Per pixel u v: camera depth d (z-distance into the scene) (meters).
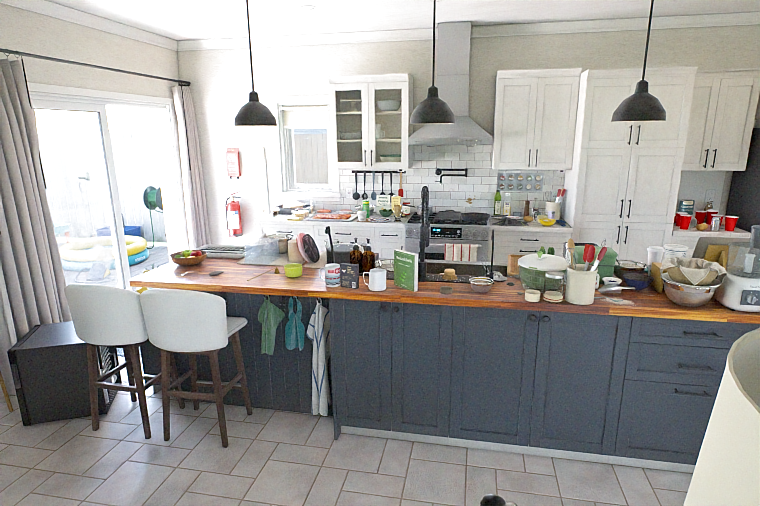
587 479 2.464
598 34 4.343
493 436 2.590
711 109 4.022
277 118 5.097
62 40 3.740
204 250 3.463
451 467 2.561
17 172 3.226
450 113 2.571
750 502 0.266
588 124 3.979
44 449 2.739
